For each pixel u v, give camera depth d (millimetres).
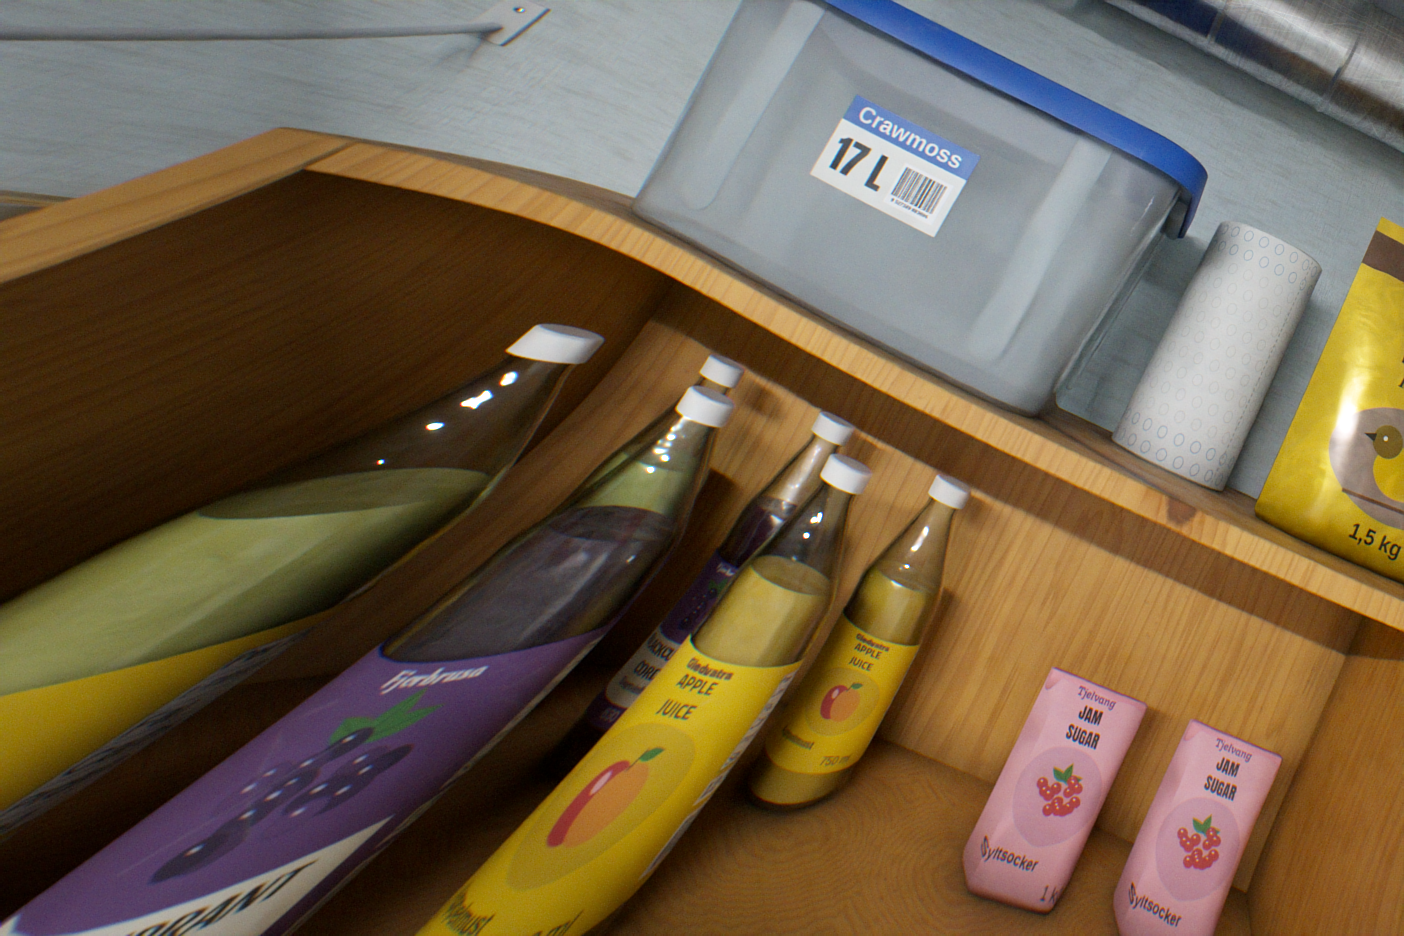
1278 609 828
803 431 777
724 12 867
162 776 644
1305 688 814
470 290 595
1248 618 820
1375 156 979
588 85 823
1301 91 861
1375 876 567
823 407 787
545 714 665
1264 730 797
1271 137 958
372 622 707
